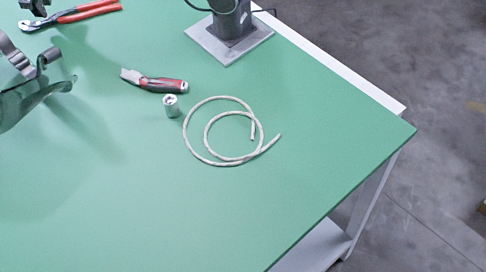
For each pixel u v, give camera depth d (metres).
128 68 1.028
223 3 0.938
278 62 1.015
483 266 1.514
